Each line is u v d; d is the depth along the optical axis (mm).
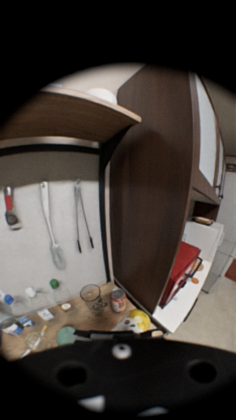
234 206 834
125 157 267
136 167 247
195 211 1142
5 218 145
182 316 361
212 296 1269
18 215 184
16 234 193
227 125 446
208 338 703
